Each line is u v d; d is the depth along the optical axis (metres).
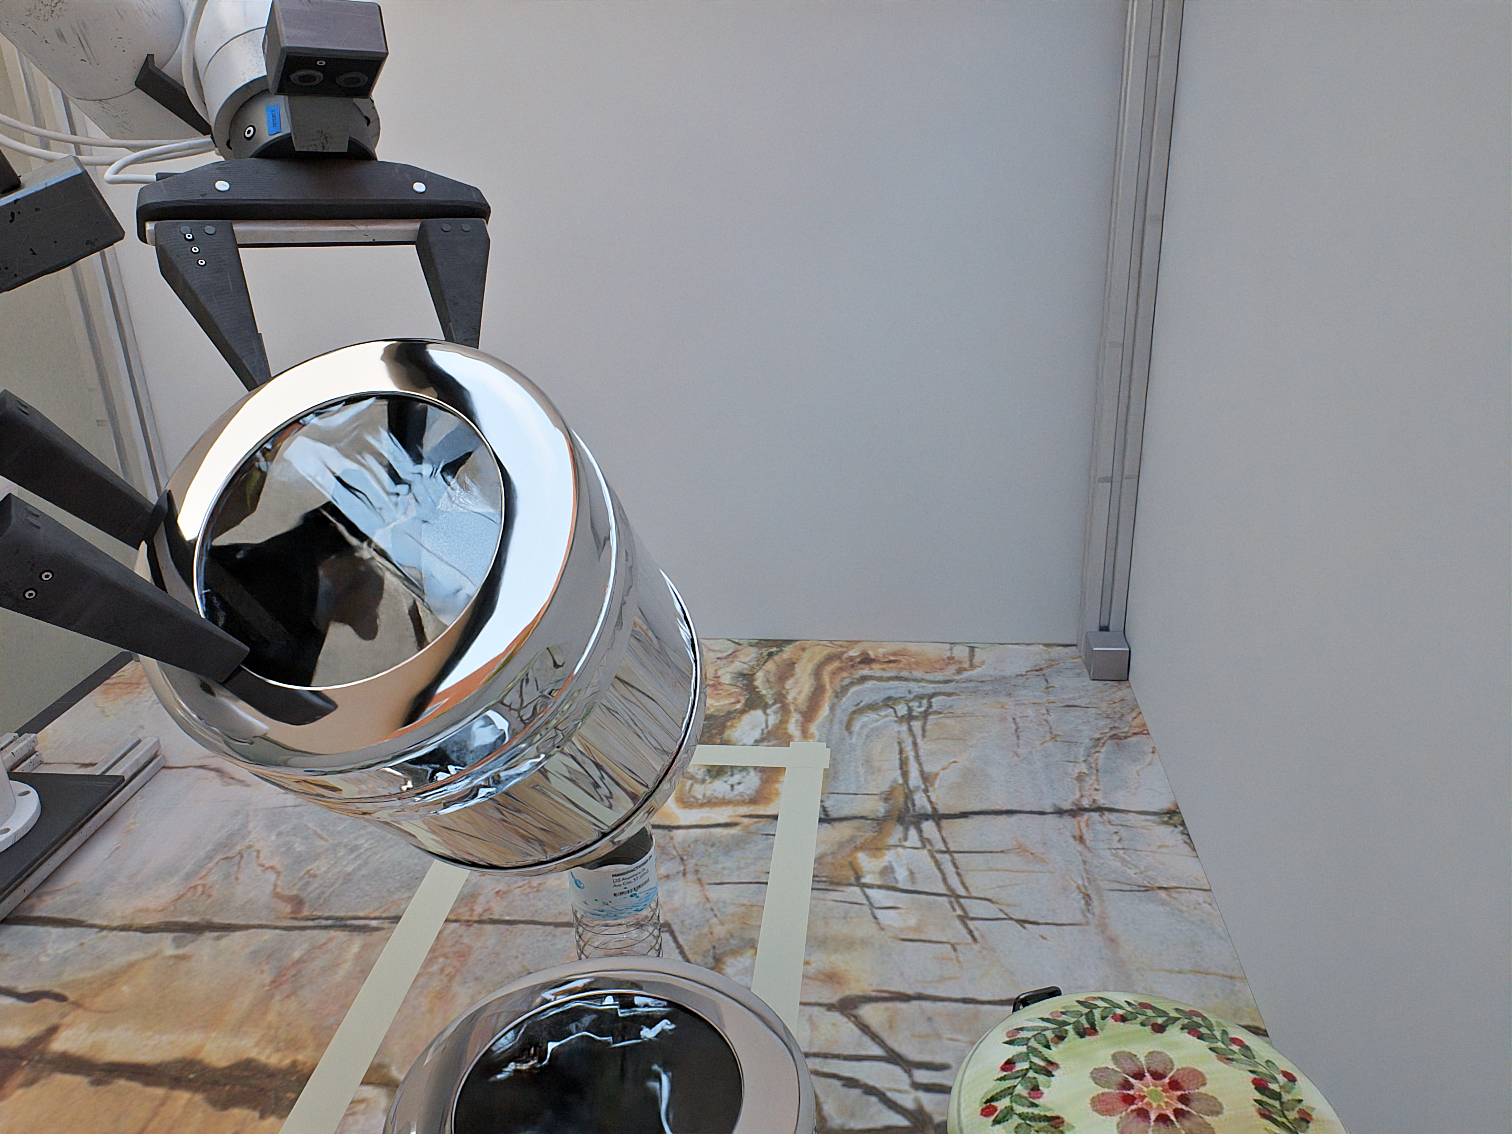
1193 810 0.922
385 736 0.376
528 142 1.110
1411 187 0.547
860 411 1.175
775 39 1.054
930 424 1.173
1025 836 0.939
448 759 0.392
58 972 0.830
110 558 0.359
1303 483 0.686
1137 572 1.135
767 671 1.215
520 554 0.394
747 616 1.275
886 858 0.918
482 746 0.397
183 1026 0.777
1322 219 0.659
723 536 1.243
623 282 1.151
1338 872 0.628
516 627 0.384
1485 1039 0.473
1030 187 1.079
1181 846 0.920
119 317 1.204
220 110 0.532
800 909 0.865
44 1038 0.771
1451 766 0.504
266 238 0.525
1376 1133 0.576
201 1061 0.748
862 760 1.051
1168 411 1.016
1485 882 0.474
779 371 1.169
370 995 0.798
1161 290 1.046
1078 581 1.220
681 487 1.226
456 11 1.073
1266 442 0.753
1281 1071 0.401
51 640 1.591
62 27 0.534
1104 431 1.117
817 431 1.188
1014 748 1.061
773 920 0.855
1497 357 0.469
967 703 1.139
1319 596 0.659
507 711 0.391
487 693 0.379
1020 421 1.162
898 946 0.825
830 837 0.946
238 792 1.037
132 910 0.890
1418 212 0.540
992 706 1.132
